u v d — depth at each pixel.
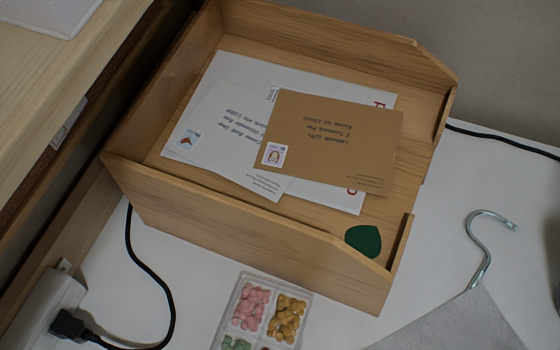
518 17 0.576
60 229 0.583
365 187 0.557
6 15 0.224
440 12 0.611
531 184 0.665
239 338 0.588
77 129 0.584
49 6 0.205
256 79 0.640
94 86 0.594
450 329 0.581
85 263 0.642
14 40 0.225
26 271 0.561
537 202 0.653
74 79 0.221
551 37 0.581
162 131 0.615
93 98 0.599
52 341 0.576
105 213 0.657
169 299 0.608
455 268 0.616
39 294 0.560
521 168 0.678
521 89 0.660
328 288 0.575
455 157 0.691
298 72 0.642
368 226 0.542
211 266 0.632
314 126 0.598
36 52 0.221
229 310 0.604
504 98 0.684
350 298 0.573
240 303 0.600
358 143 0.585
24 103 0.207
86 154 0.637
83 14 0.224
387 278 0.483
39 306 0.553
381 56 0.610
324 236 0.467
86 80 0.229
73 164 0.618
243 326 0.586
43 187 0.556
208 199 0.497
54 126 0.218
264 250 0.556
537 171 0.674
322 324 0.591
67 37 0.222
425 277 0.612
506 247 0.626
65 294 0.573
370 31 0.587
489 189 0.665
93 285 0.627
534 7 0.558
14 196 0.526
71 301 0.589
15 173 0.205
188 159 0.587
